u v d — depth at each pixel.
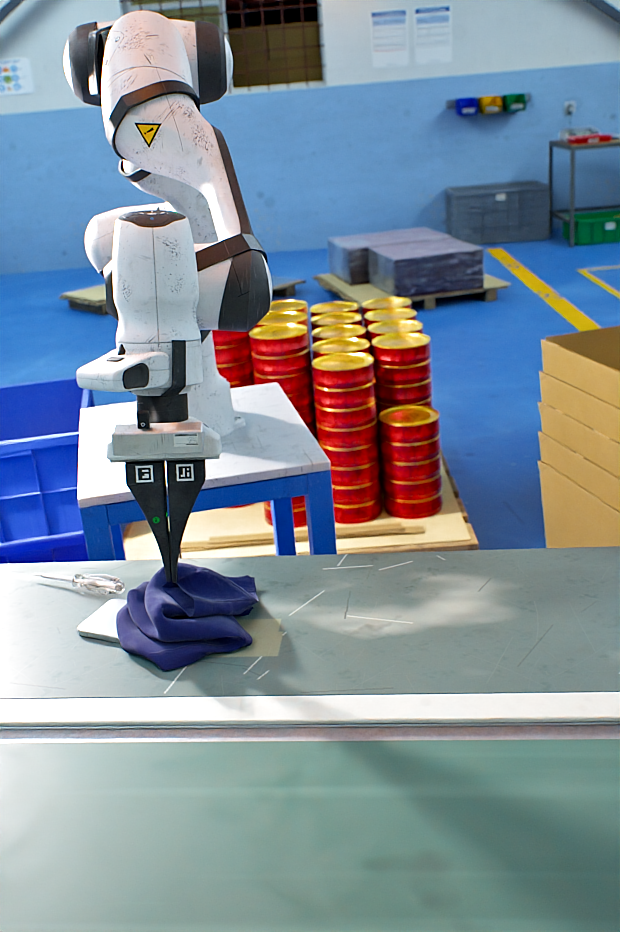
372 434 2.693
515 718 0.893
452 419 3.977
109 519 1.475
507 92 8.005
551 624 1.036
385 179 8.247
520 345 4.959
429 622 1.060
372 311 3.217
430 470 2.715
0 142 8.109
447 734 0.891
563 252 7.329
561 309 5.618
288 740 0.901
